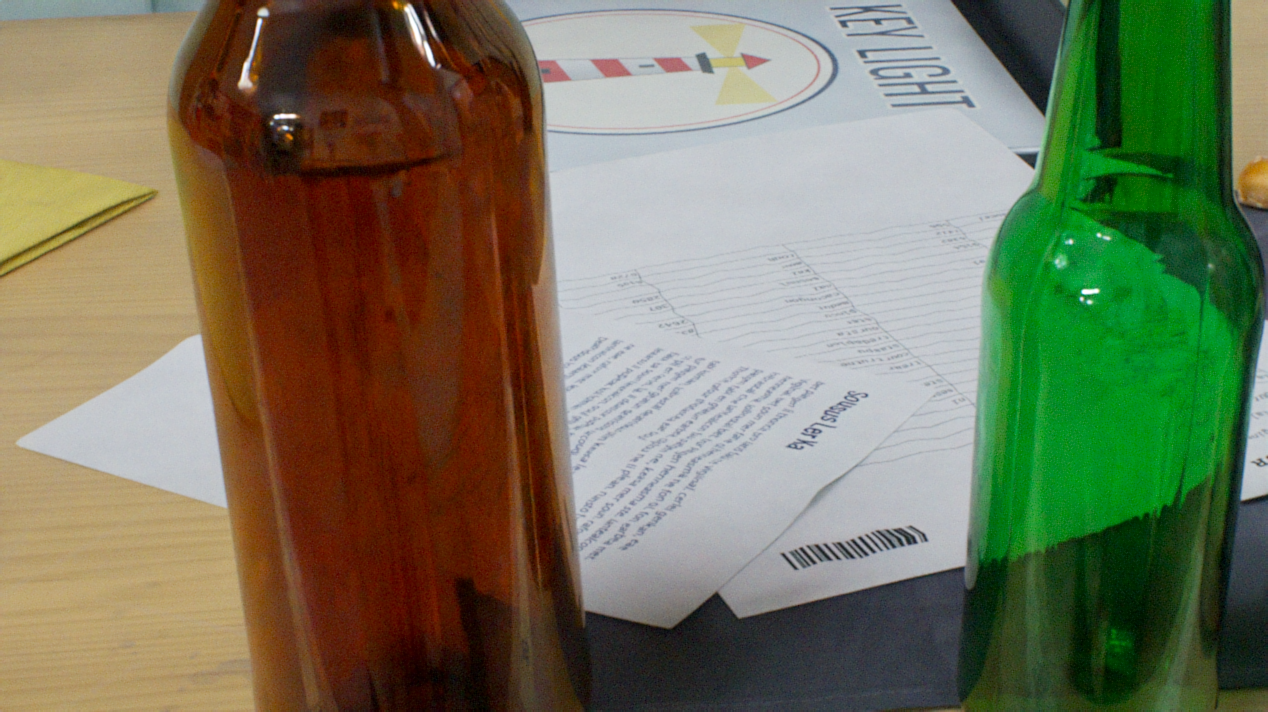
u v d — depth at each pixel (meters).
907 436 0.628
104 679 0.530
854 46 0.942
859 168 0.814
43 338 0.706
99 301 0.731
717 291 0.722
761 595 0.554
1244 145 0.840
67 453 0.634
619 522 0.589
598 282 0.732
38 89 0.932
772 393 0.652
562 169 0.817
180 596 0.563
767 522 0.585
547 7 1.003
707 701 0.514
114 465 0.626
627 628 0.544
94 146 0.866
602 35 0.963
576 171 0.814
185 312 0.722
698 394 0.653
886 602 0.550
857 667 0.525
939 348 0.680
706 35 0.960
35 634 0.548
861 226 0.771
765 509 0.590
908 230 0.767
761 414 0.640
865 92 0.888
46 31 1.006
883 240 0.759
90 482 0.619
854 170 0.813
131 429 0.646
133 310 0.724
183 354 0.688
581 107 0.879
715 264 0.742
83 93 0.925
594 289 0.727
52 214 0.786
